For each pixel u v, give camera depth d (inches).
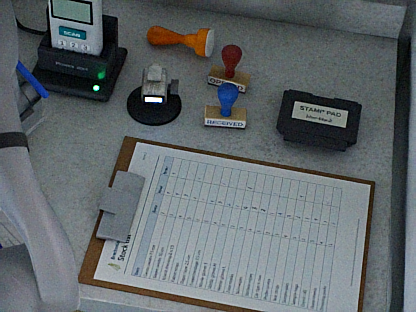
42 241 30.91
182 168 48.03
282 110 50.06
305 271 44.60
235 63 50.37
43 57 50.33
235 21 55.39
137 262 44.31
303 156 49.23
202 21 55.21
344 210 47.02
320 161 49.09
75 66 50.30
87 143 48.84
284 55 53.86
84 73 50.56
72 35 49.09
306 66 53.42
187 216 46.16
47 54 50.10
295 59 53.72
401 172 51.42
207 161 48.42
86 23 48.47
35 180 31.26
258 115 50.84
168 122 50.04
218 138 49.63
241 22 55.37
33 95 41.55
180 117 50.38
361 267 44.94
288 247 45.40
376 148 49.90
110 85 50.69
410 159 49.01
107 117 50.05
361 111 51.51
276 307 43.27
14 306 31.07
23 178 30.83
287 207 46.90
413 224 45.00
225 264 44.56
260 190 47.46
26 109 41.47
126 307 43.15
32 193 30.85
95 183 47.25
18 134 31.34
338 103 50.64
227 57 50.06
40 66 50.88
